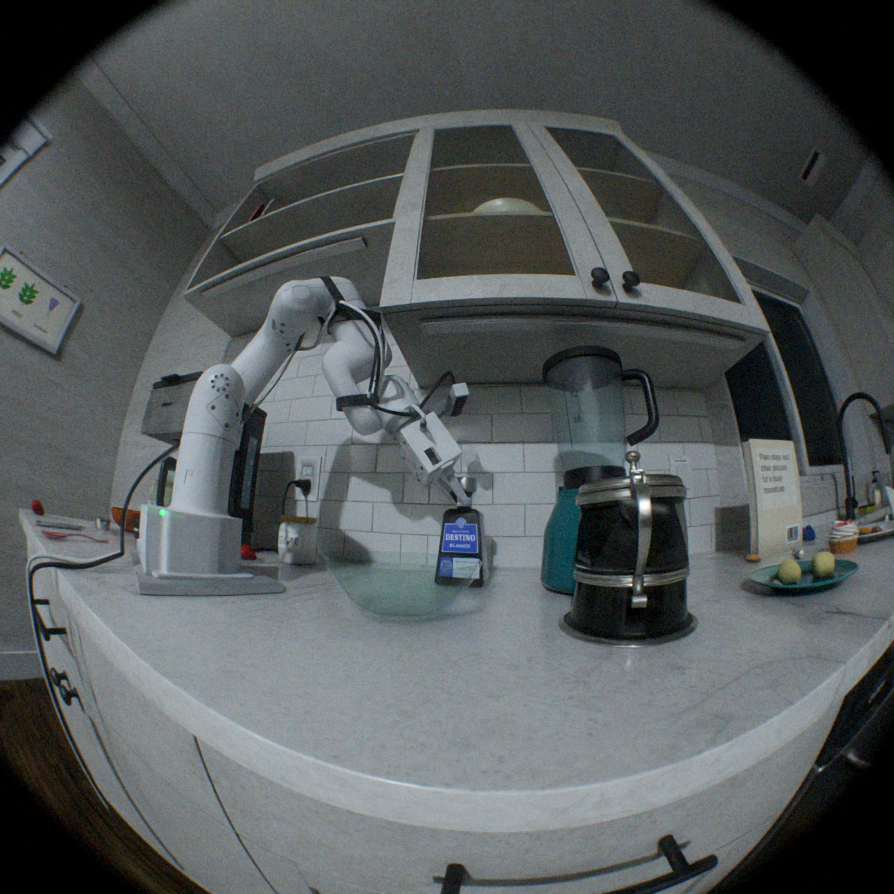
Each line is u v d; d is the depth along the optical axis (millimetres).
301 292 412
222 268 854
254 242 855
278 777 68
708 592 255
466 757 81
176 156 783
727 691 76
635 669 136
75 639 137
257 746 73
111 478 1006
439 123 717
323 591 363
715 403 651
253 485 650
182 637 139
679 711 79
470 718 111
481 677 156
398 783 65
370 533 727
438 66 631
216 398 320
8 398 356
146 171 693
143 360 1179
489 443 731
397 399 504
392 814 60
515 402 744
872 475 378
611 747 72
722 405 645
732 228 779
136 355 1124
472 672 164
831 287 487
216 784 86
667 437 655
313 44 398
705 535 577
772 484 368
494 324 504
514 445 720
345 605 310
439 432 469
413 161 634
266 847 65
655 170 509
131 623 123
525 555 657
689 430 646
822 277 529
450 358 655
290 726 88
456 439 747
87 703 116
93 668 124
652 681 116
